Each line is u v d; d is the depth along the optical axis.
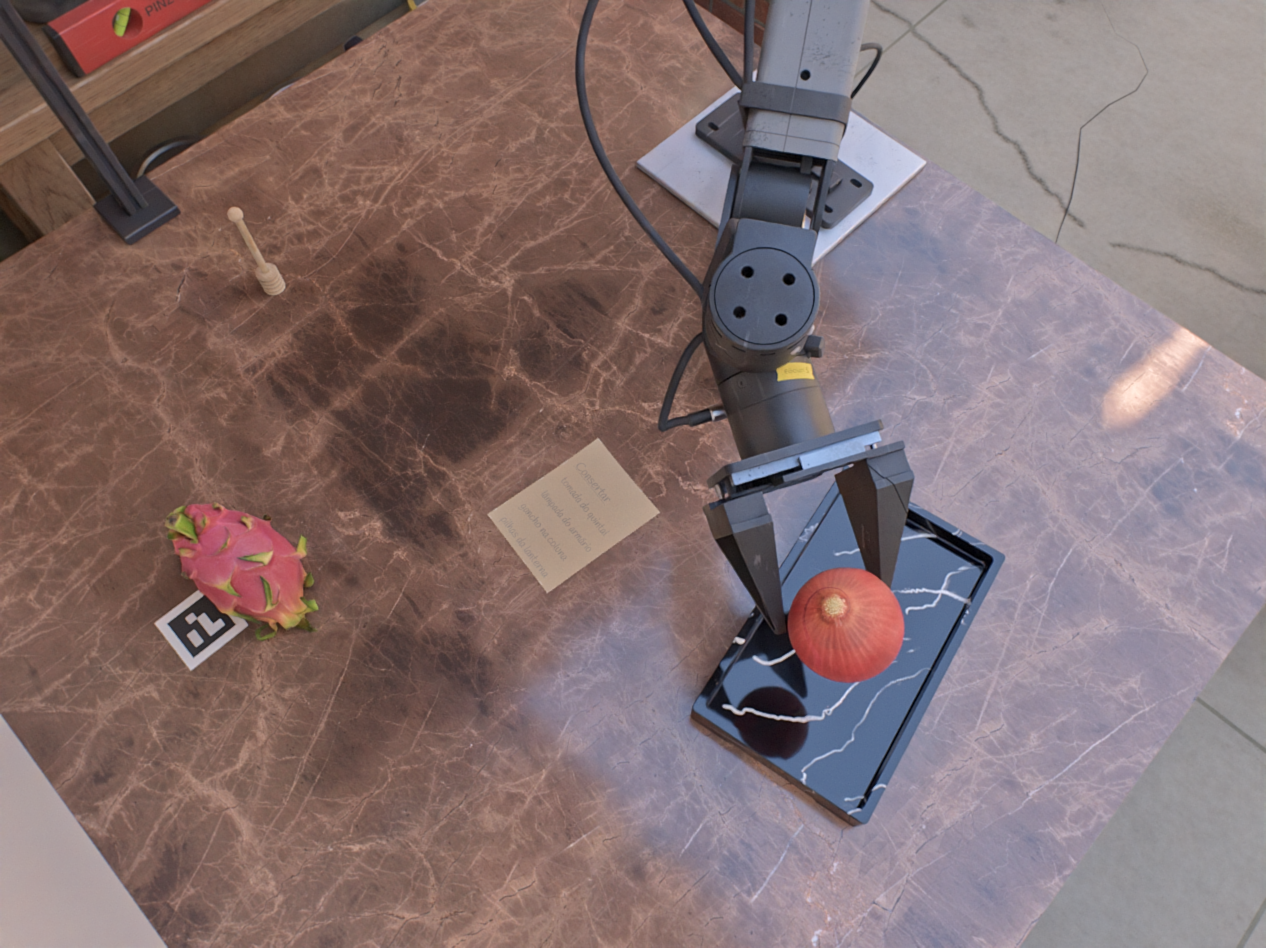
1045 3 2.333
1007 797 0.713
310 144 0.991
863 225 0.954
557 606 0.774
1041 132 2.145
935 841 0.698
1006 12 2.318
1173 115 2.172
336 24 1.887
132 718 0.730
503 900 0.677
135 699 0.736
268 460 0.829
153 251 0.927
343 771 0.715
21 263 0.918
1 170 1.026
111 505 0.808
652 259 0.932
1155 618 0.776
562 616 0.770
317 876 0.683
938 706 0.742
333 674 0.747
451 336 0.888
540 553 0.793
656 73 1.044
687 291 0.915
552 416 0.852
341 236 0.939
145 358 0.873
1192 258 1.992
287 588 0.732
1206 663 0.760
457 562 0.789
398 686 0.743
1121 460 0.840
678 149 0.984
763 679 0.733
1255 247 2.006
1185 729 1.561
